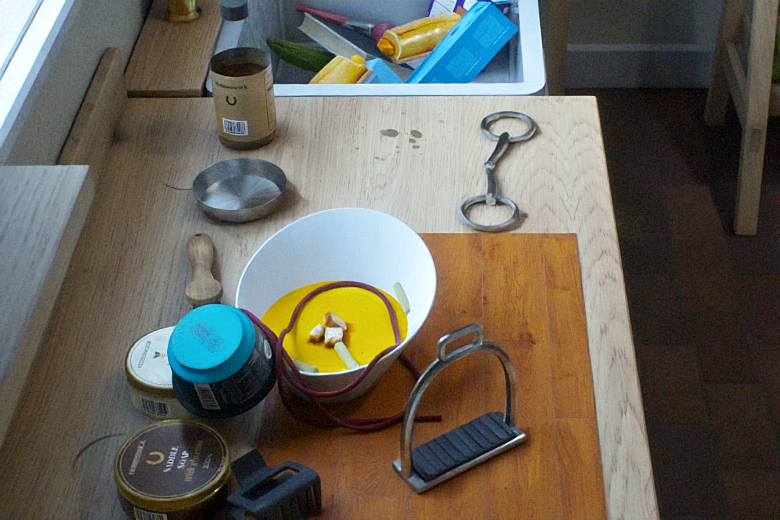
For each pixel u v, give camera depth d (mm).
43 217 903
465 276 1493
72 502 1246
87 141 1615
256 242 1556
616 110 3499
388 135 1728
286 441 1299
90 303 1476
